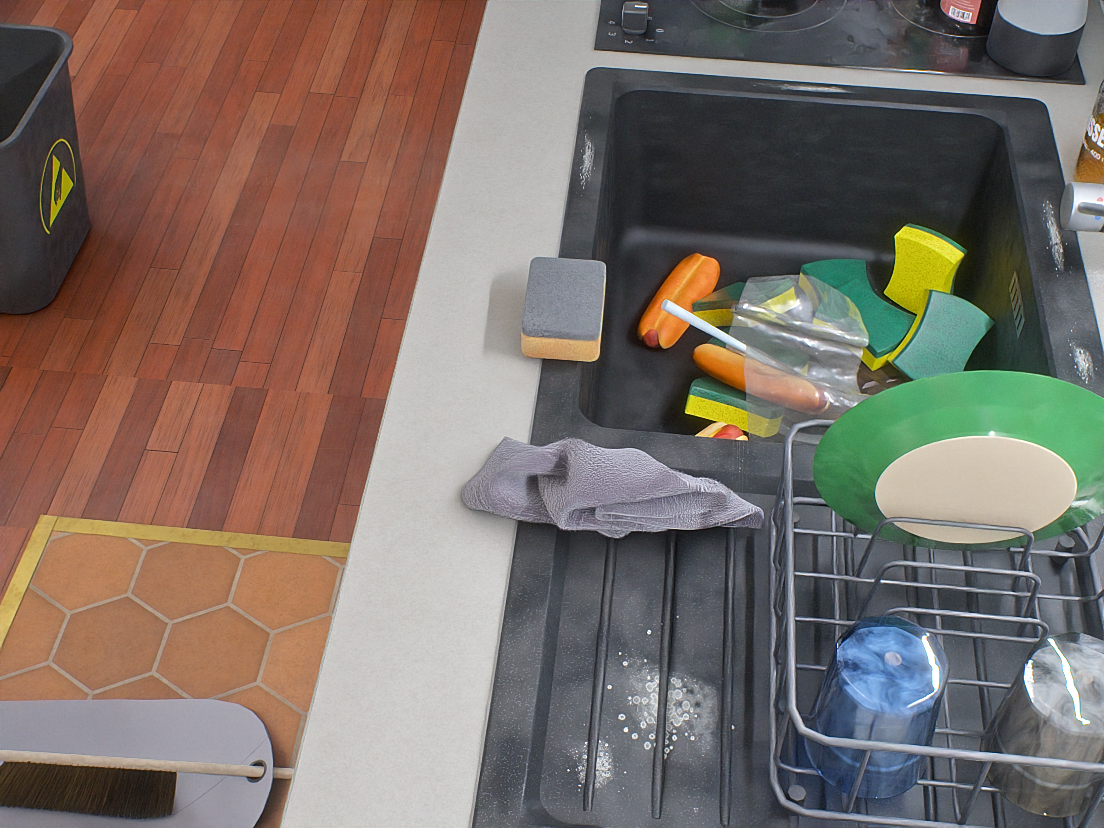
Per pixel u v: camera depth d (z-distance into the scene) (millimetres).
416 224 2788
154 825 1913
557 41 1574
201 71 3132
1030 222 1364
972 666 1034
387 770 963
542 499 1085
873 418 947
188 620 2146
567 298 1231
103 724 1993
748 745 987
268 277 2675
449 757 971
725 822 946
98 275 2670
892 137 1520
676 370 1493
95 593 2177
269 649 2113
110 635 2125
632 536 1110
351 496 2316
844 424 959
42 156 2462
